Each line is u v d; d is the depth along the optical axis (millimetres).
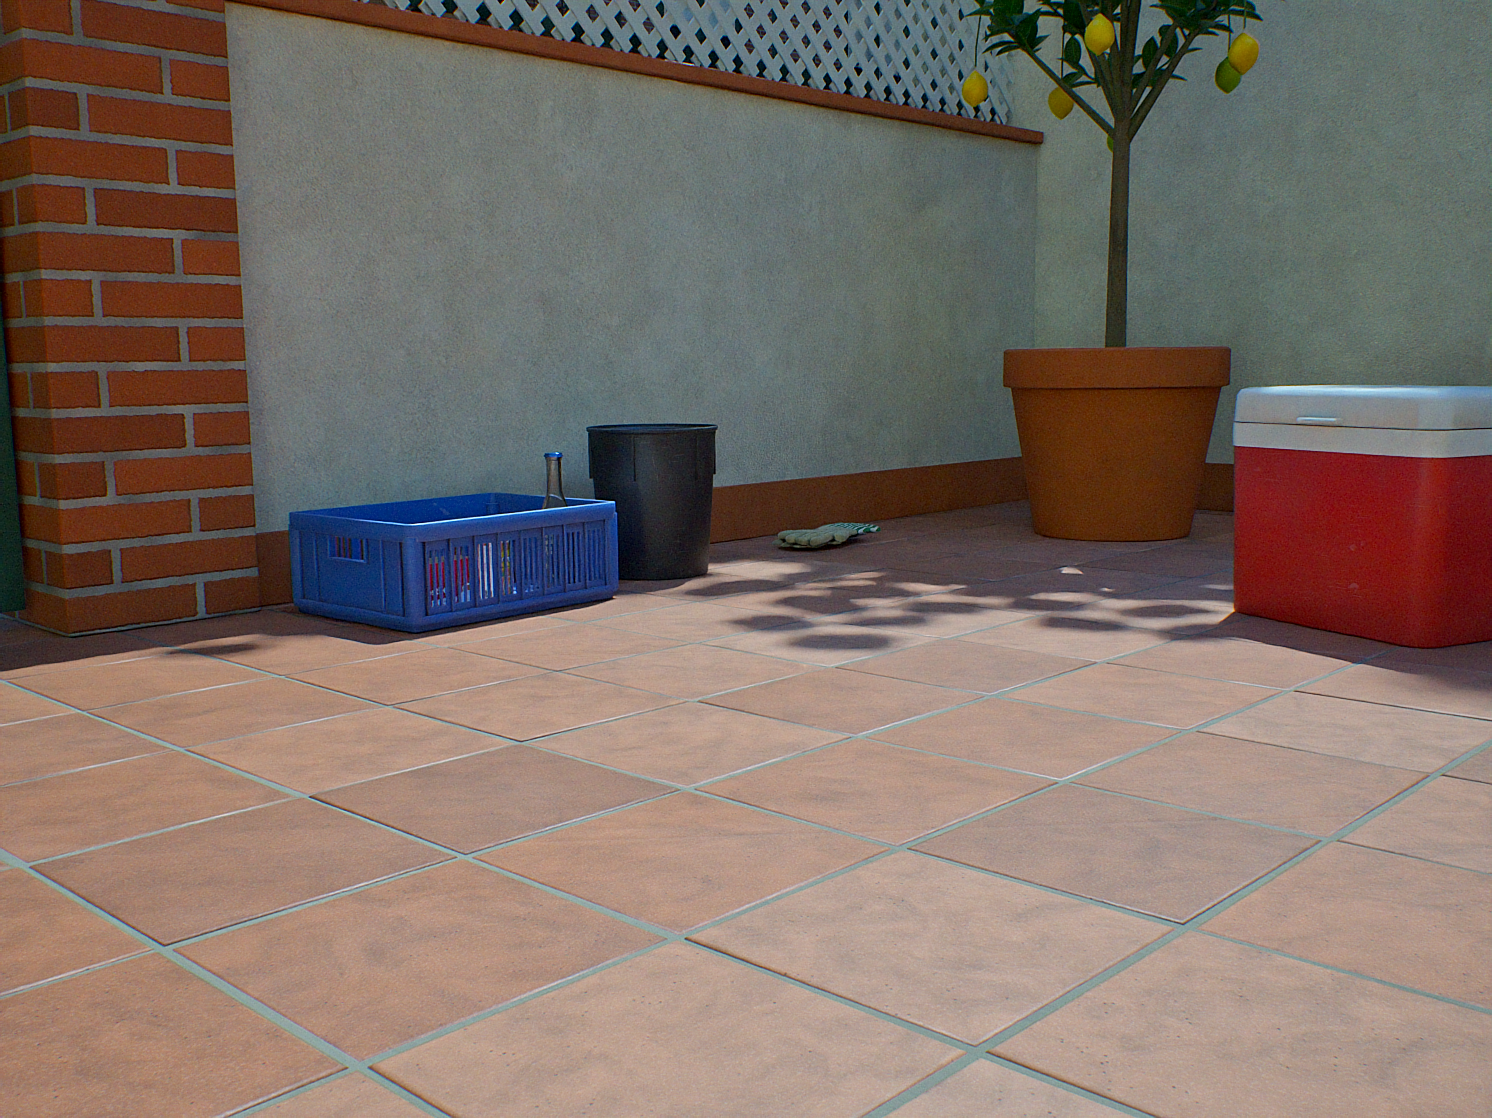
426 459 2591
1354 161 3337
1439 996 894
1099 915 1026
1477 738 1485
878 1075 801
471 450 2659
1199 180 3597
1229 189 3547
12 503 2157
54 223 2051
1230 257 3564
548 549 2302
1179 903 1047
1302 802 1279
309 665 1910
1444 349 3248
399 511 2443
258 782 1379
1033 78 3884
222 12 2200
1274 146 3460
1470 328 3206
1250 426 2148
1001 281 3832
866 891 1076
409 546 2094
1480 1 3121
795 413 3291
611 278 2864
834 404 3386
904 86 3595
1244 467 2168
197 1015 883
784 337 3242
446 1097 782
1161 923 1014
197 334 2216
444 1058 825
